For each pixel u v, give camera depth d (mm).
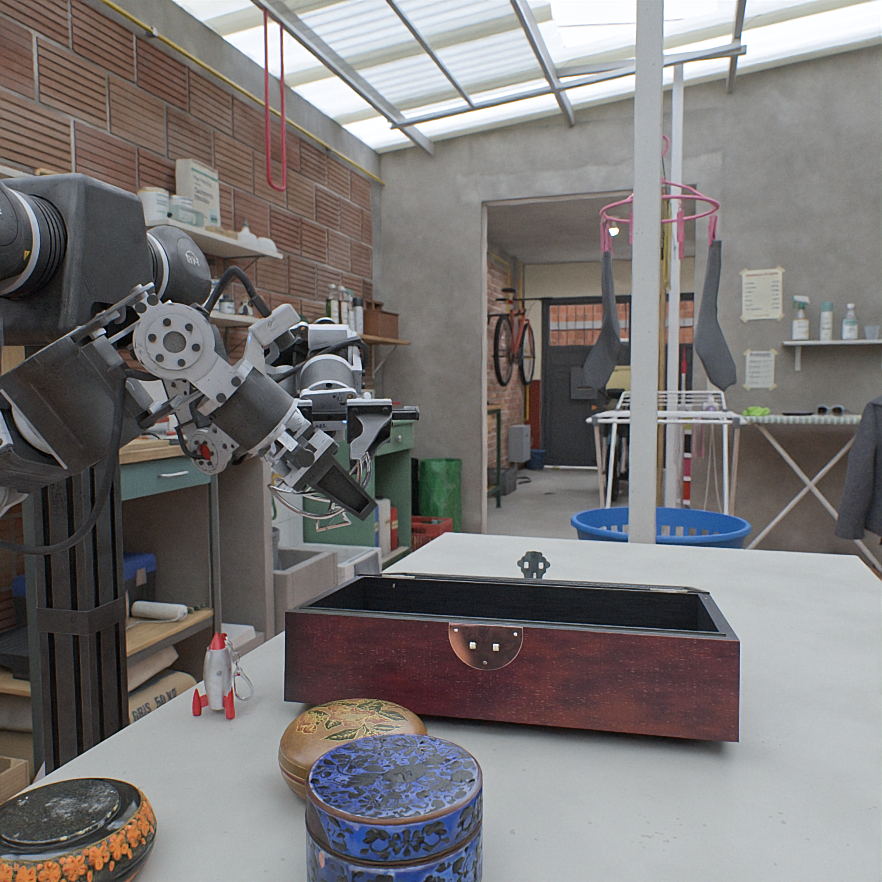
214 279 3183
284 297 3901
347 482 599
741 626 885
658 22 1441
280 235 3850
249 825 488
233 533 2980
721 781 540
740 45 3702
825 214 4300
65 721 805
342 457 4037
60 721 807
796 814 498
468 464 5039
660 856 455
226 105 3385
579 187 4694
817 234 4318
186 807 510
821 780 541
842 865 445
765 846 464
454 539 1389
